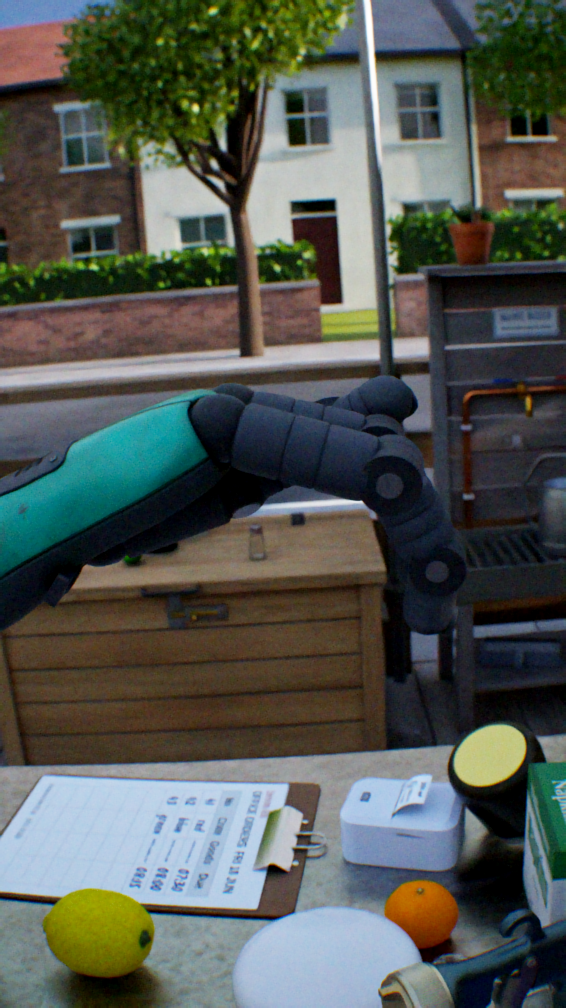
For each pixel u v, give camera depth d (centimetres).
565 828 68.4
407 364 294.7
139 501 32.5
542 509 278.1
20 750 264.4
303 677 259.0
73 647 257.9
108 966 70.2
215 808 97.7
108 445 33.2
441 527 33.0
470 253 271.5
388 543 311.0
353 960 63.4
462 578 33.3
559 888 66.5
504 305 286.6
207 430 32.6
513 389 290.4
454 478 300.1
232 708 261.6
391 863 85.9
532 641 302.1
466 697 276.2
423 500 32.6
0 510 34.0
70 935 70.8
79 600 251.2
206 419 32.5
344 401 38.1
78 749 265.7
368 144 275.0
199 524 38.2
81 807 99.1
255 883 84.7
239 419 32.7
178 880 85.8
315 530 285.9
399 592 308.4
